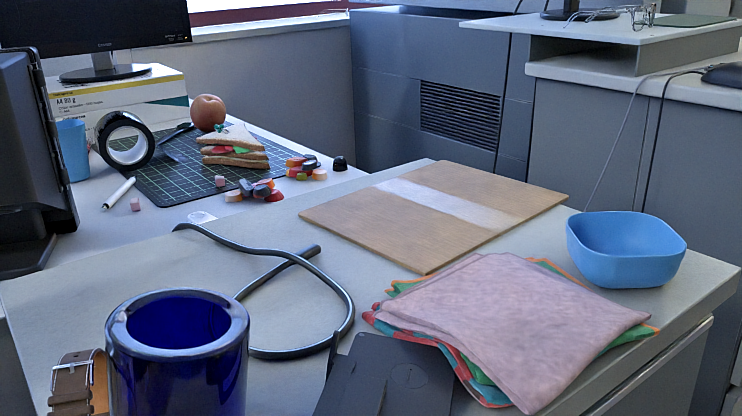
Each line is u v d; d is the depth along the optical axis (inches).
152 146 41.57
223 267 24.06
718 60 46.99
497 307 19.05
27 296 22.37
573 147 48.15
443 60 83.50
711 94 37.36
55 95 48.25
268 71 94.69
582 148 47.48
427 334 17.60
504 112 77.10
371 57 96.61
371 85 98.67
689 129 40.14
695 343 23.42
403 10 93.62
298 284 22.63
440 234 25.89
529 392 15.62
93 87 49.78
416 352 17.41
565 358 16.63
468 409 16.12
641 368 20.71
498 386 16.01
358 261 24.18
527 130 74.85
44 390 17.33
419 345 17.73
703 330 23.18
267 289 22.35
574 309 18.79
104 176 40.87
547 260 23.49
